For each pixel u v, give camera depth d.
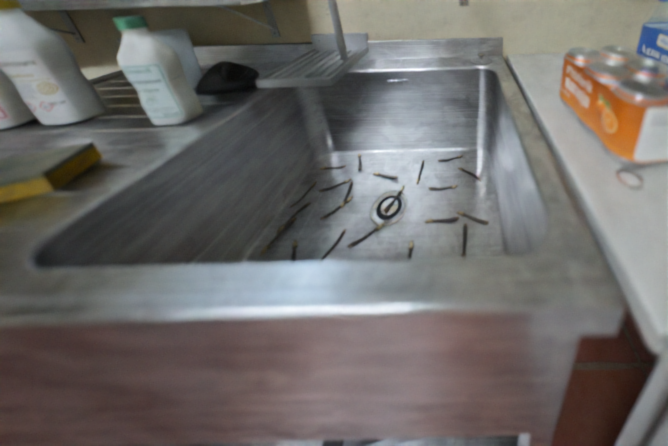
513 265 0.221
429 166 0.683
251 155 0.505
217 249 0.427
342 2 0.700
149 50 0.410
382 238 0.503
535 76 0.598
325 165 0.697
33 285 0.217
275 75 0.557
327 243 0.496
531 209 0.322
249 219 0.491
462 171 0.658
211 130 0.431
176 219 0.371
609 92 0.325
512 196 0.433
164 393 0.250
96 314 0.196
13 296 0.210
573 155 0.347
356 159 0.716
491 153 0.701
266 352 0.224
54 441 0.291
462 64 0.687
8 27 0.406
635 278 0.209
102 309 0.199
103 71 0.767
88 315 0.196
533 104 0.483
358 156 0.720
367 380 0.245
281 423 0.279
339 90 0.683
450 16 0.717
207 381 0.242
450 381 0.247
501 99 0.553
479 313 0.194
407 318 0.196
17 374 0.233
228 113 0.477
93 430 0.281
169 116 0.442
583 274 0.214
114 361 0.226
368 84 0.678
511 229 0.437
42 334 0.198
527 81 0.573
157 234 0.348
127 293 0.209
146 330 0.198
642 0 0.706
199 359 0.227
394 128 0.722
